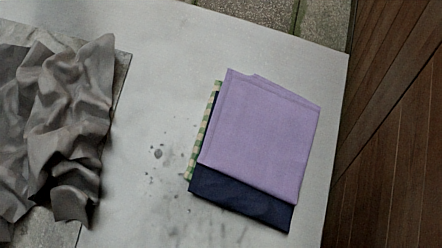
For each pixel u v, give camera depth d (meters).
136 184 0.485
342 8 1.500
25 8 0.545
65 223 0.470
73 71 0.482
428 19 0.561
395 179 0.592
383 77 0.788
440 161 0.437
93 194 0.472
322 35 1.470
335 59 0.526
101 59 0.495
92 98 0.483
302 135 0.487
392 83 0.708
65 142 0.431
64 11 0.542
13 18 0.541
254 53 0.527
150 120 0.504
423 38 0.571
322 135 0.501
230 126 0.490
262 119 0.490
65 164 0.442
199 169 0.482
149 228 0.472
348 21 1.487
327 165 0.492
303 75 0.520
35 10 0.544
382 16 0.888
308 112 0.500
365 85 0.950
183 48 0.528
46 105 0.459
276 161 0.478
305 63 0.524
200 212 0.477
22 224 0.469
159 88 0.514
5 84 0.508
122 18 0.539
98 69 0.500
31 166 0.418
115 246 0.467
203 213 0.477
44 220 0.471
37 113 0.454
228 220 0.475
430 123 0.488
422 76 0.549
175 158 0.492
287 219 0.464
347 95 1.192
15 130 0.486
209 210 0.478
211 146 0.488
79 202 0.444
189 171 0.484
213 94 0.509
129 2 0.545
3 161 0.459
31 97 0.471
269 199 0.470
